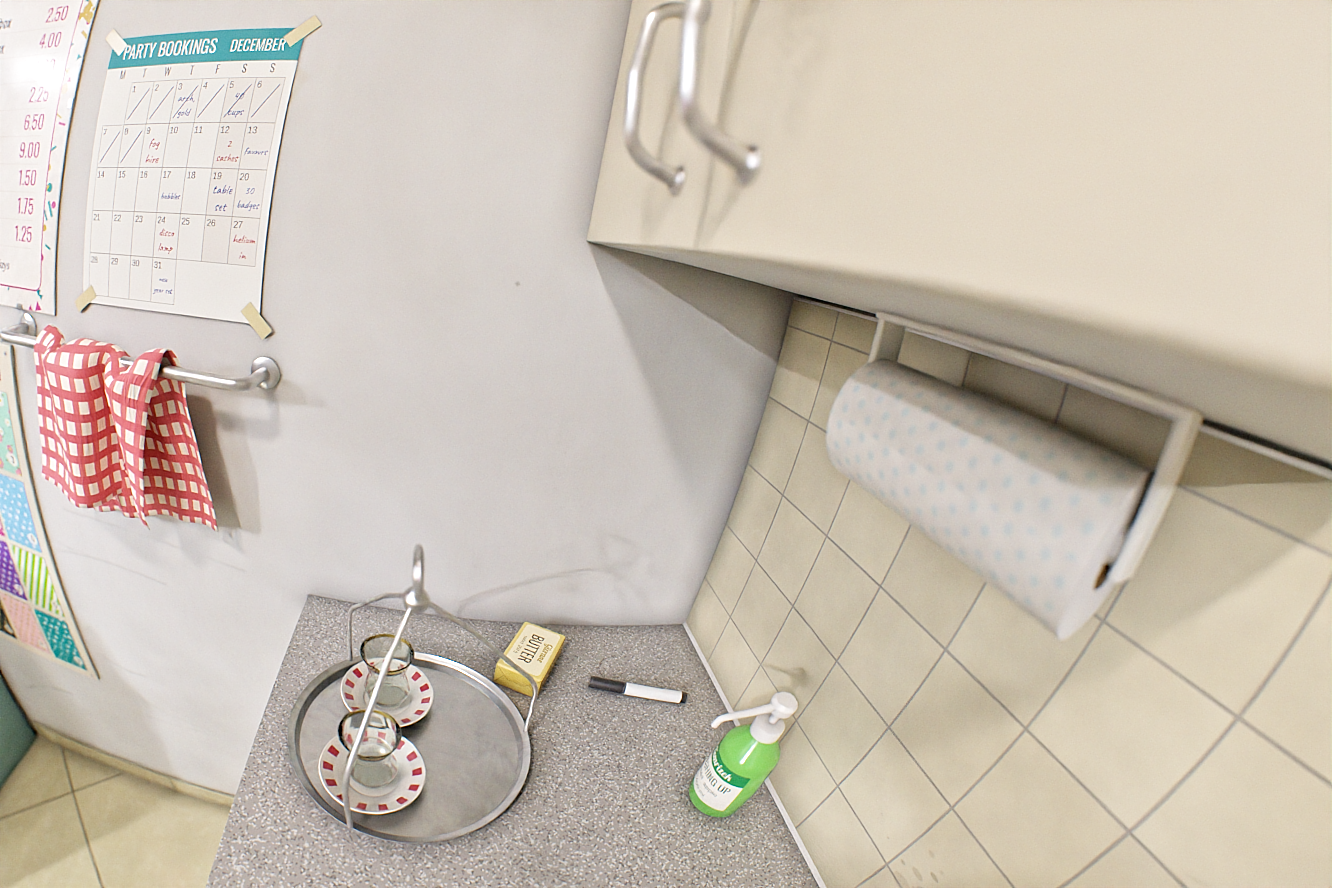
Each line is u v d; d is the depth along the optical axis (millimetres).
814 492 510
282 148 483
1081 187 61
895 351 348
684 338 604
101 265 472
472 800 376
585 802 394
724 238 235
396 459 595
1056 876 110
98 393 439
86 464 436
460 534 633
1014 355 212
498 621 680
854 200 141
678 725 516
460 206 531
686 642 685
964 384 328
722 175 242
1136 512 130
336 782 346
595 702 547
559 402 603
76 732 676
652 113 371
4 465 499
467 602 664
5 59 355
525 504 633
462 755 432
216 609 621
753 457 650
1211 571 105
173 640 629
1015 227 79
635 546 674
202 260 497
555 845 337
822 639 430
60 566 566
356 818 322
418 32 470
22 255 439
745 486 656
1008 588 175
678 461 647
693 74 195
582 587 681
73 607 589
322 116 481
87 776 649
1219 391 54
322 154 493
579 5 483
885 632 351
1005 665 221
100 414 448
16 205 419
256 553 604
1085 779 128
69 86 396
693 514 673
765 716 381
